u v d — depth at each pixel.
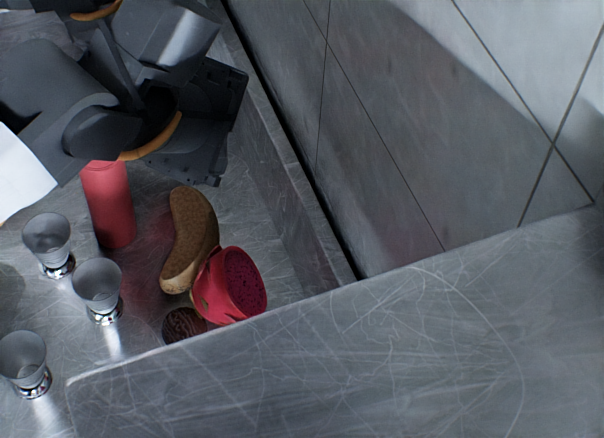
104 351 1.022
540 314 0.416
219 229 1.090
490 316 0.415
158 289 1.070
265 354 0.401
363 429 0.383
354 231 0.908
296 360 0.400
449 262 0.432
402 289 0.422
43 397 0.988
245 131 1.132
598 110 0.452
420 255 0.749
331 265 0.920
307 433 0.381
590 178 0.475
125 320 1.045
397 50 0.674
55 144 0.557
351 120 0.820
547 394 0.394
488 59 0.544
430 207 0.698
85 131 0.561
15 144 0.542
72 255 1.090
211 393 0.390
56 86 0.555
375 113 0.756
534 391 0.394
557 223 0.446
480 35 0.546
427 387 0.394
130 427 0.380
